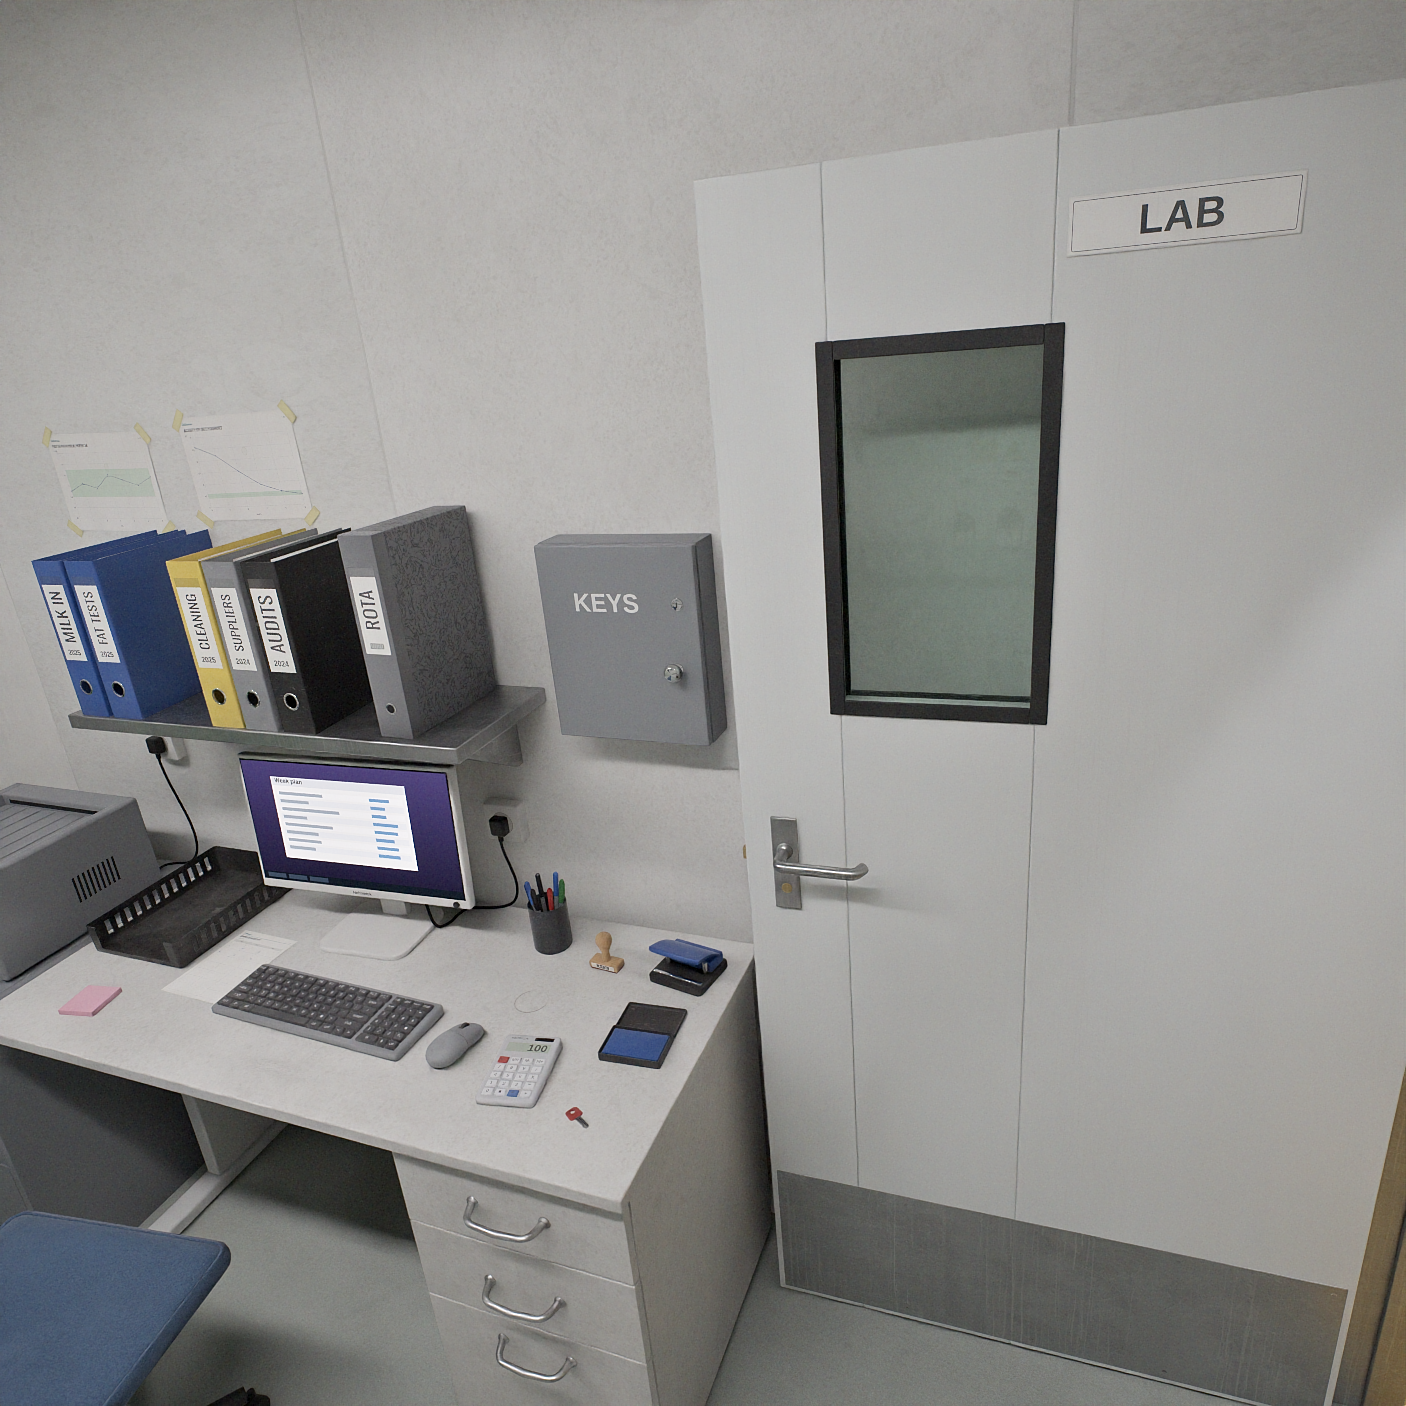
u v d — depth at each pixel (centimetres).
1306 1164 150.5
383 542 160.1
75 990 193.3
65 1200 211.3
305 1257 216.9
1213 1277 163.8
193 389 194.7
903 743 146.5
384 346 175.6
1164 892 141.8
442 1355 193.1
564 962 188.4
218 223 178.6
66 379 205.8
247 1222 227.1
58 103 181.4
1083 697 135.2
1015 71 127.1
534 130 152.0
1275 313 111.8
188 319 188.9
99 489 214.0
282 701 176.5
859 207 121.8
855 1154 179.8
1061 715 137.1
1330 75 116.2
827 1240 190.1
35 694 249.0
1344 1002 139.1
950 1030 162.8
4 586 237.8
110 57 174.0
